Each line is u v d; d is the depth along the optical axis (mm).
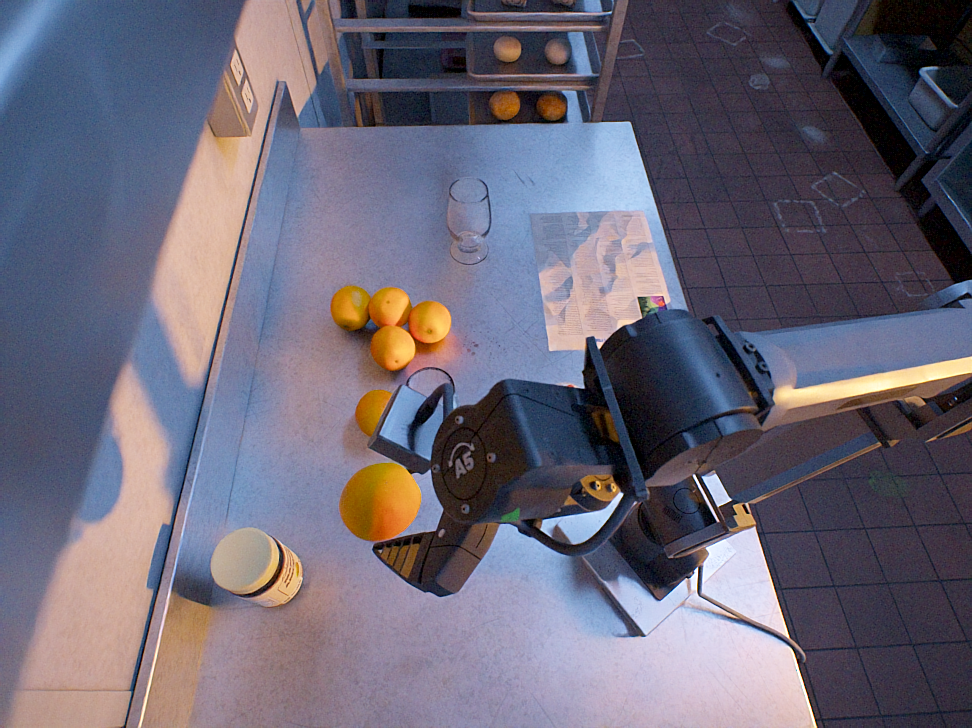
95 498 481
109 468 502
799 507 1635
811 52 2915
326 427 770
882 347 314
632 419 270
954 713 1369
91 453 61
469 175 1047
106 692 482
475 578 669
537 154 1081
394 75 2341
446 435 286
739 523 512
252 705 598
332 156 1069
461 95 2273
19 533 51
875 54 2516
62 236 58
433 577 348
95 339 63
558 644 633
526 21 1233
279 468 738
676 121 2591
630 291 904
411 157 1071
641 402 263
